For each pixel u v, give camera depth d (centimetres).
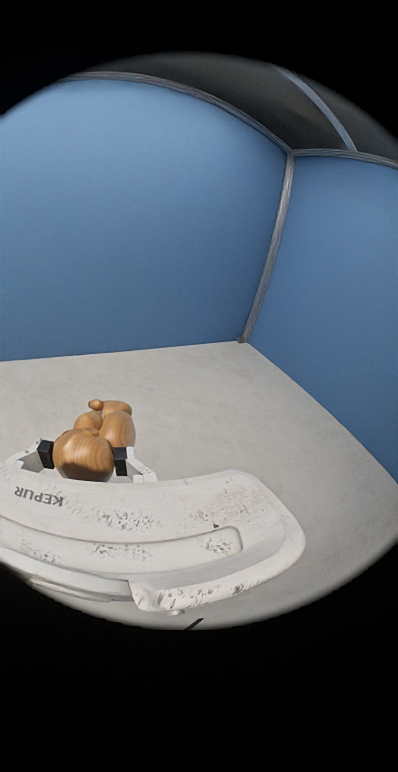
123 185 36.6
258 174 48.6
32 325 44.3
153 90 14.7
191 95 19.1
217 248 60.8
